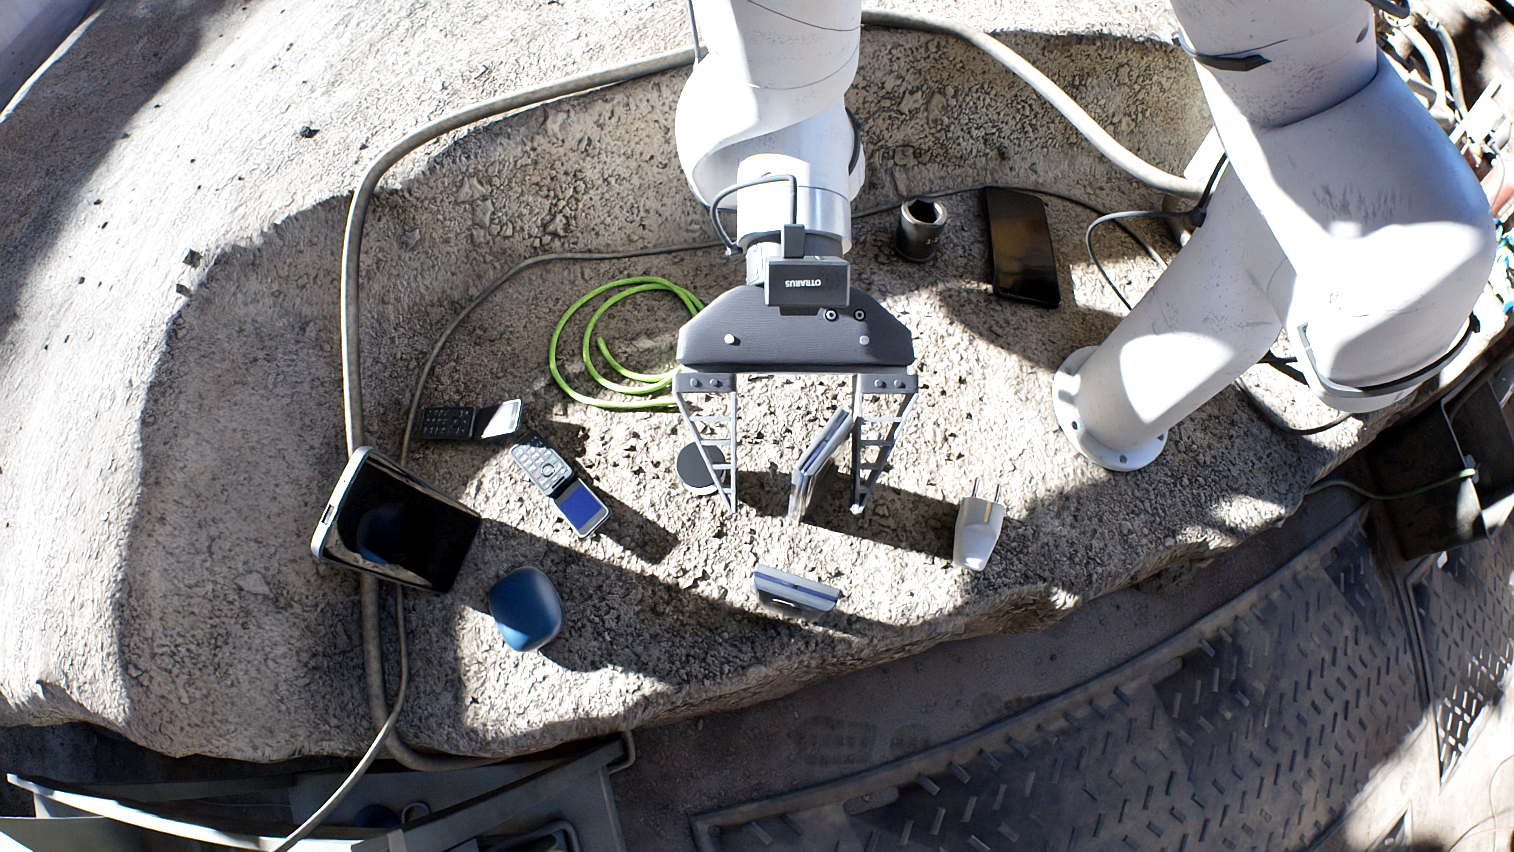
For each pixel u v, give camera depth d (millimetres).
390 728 355
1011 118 516
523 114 450
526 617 390
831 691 1149
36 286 519
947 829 996
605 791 927
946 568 410
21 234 540
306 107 524
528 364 509
